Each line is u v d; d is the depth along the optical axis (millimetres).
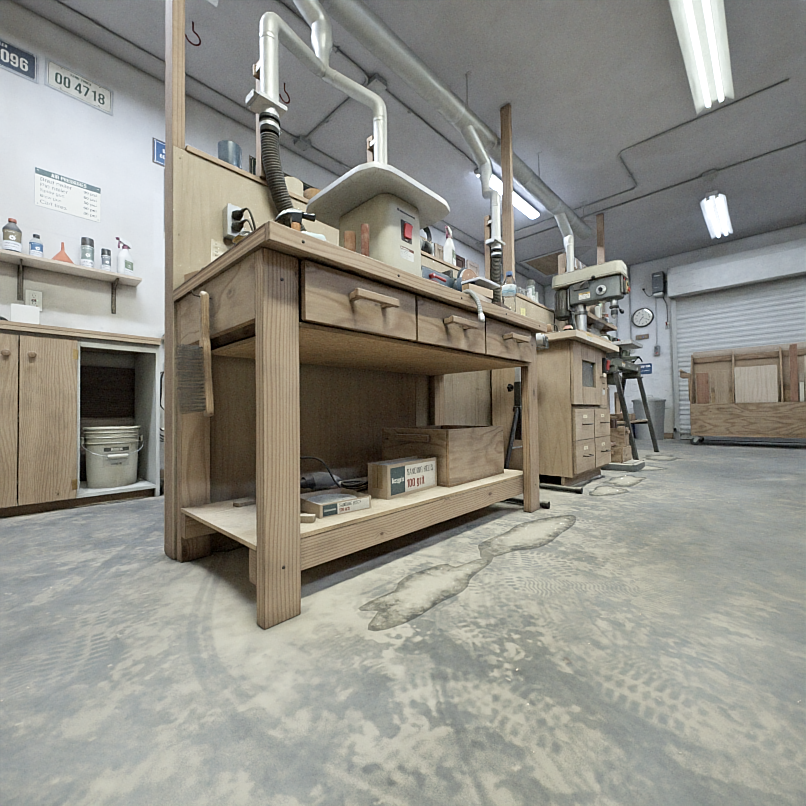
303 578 1068
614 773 483
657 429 5669
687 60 2407
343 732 551
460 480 1515
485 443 1667
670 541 1326
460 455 1519
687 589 972
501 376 2493
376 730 553
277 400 847
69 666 705
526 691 626
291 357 875
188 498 1209
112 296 2473
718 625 809
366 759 507
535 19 2319
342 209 1337
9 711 599
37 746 534
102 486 2080
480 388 2525
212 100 2884
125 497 2105
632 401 5903
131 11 2242
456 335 1308
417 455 1564
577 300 3149
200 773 491
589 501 1923
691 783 469
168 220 1270
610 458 2640
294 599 865
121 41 2421
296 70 2642
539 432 2314
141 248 2597
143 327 2594
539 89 2825
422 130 3220
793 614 848
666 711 581
